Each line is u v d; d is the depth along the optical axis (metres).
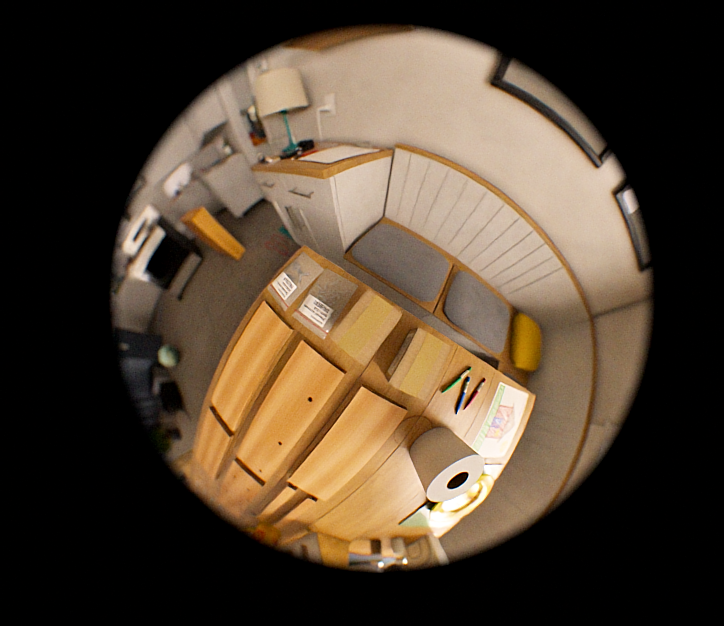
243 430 0.120
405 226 0.753
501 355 0.547
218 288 0.883
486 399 0.206
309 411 0.163
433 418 0.191
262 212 1.321
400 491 0.114
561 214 0.181
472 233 0.531
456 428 0.182
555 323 0.460
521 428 0.167
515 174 0.222
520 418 0.180
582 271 0.205
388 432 0.165
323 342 0.223
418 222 0.676
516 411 0.190
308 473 0.107
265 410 0.145
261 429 0.127
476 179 0.322
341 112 0.269
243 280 0.962
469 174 0.322
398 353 0.220
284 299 0.230
